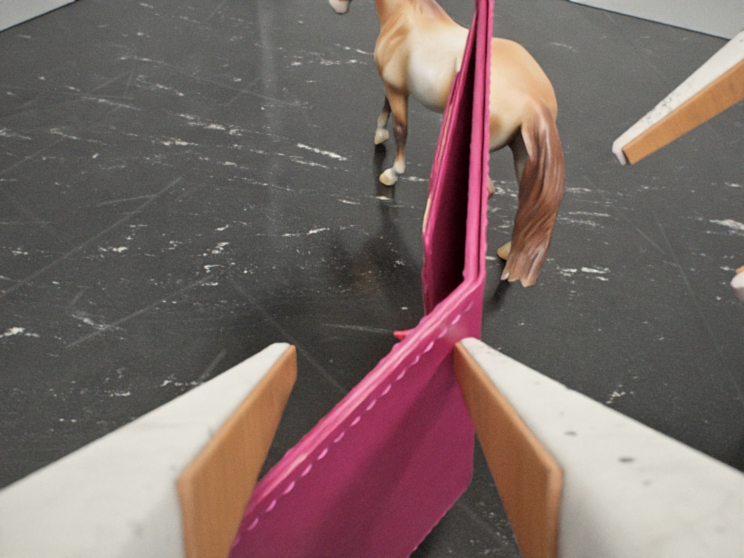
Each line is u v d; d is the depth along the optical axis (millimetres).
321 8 642
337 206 401
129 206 384
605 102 540
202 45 556
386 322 331
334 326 326
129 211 380
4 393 280
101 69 508
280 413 98
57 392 283
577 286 364
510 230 398
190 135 447
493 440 76
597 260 383
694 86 154
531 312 346
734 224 423
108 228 367
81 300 324
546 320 342
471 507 259
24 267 338
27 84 481
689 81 156
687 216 425
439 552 245
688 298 365
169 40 558
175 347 307
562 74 574
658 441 55
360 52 573
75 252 350
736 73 150
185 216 381
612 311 351
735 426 301
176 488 52
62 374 290
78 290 329
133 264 347
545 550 53
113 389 287
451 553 245
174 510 51
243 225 379
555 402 69
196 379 294
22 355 296
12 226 361
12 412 274
